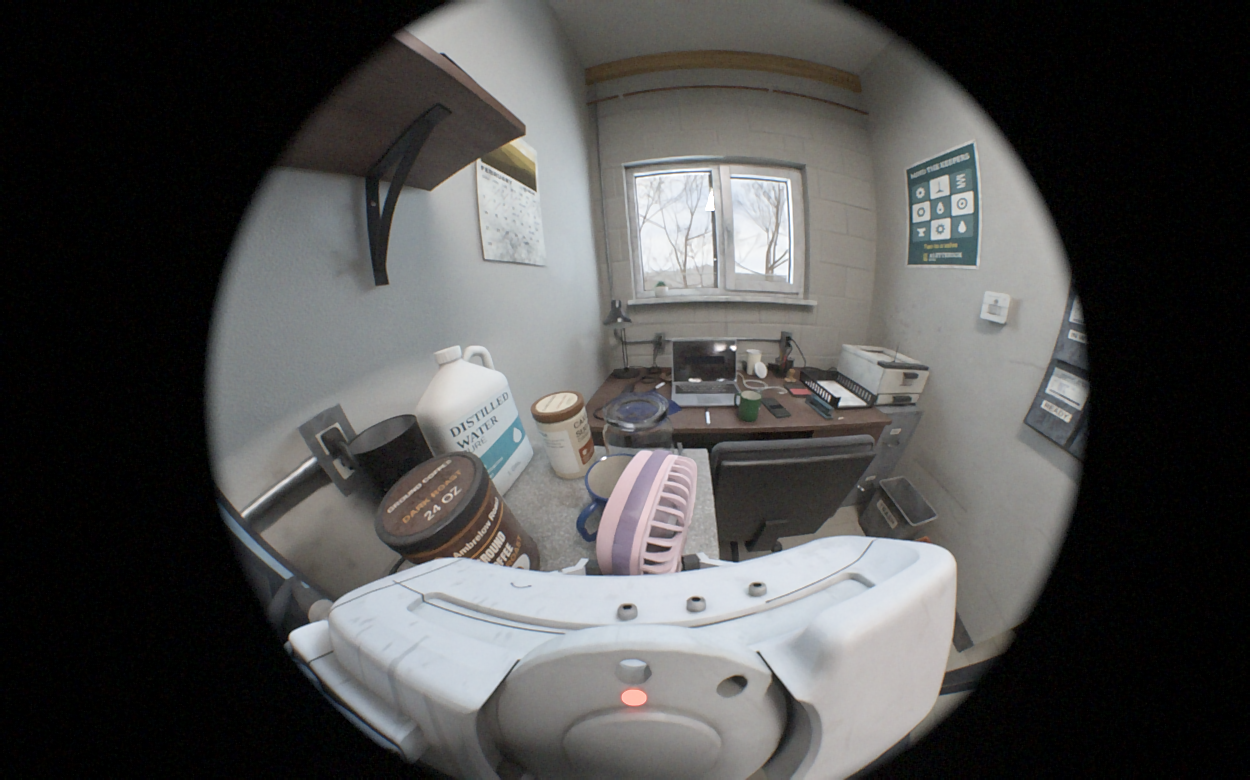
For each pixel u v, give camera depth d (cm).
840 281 101.0
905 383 69.1
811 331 118.6
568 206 76.1
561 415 32.1
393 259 20.4
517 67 22.7
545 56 28.1
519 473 37.9
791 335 118.0
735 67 47.4
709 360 106.7
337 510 12.5
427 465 18.0
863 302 102.6
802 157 71.7
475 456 19.7
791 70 39.4
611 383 122.8
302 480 8.4
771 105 58.5
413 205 20.4
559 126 54.4
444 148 14.2
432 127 9.7
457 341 37.1
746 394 80.3
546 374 72.5
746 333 126.9
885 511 70.0
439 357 25.7
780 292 117.6
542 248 62.8
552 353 76.0
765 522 51.7
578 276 93.3
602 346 129.0
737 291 122.2
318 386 12.0
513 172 41.3
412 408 27.5
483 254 39.9
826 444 39.6
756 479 42.8
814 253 97.7
